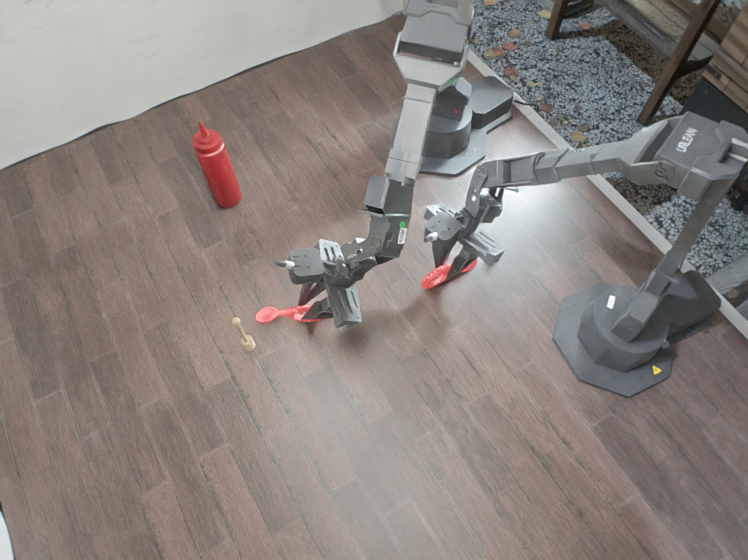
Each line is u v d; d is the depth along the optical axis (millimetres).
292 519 800
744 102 1880
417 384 903
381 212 804
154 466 835
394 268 1012
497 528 795
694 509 808
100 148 1155
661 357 918
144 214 1070
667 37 2166
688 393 897
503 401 890
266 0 1165
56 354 924
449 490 821
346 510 807
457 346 937
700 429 867
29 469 830
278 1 1181
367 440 858
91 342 936
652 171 593
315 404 886
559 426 870
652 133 632
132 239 1041
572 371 914
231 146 1158
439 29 743
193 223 1059
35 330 946
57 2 939
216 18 1136
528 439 859
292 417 875
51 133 1129
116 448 848
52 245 1033
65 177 1116
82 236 1044
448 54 752
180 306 971
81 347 931
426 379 907
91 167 1129
